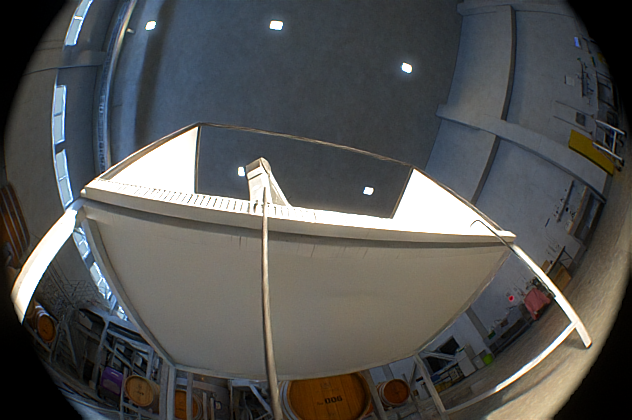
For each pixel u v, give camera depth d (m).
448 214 1.205
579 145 1.807
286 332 0.598
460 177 6.868
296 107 6.751
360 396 0.983
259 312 0.518
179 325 0.510
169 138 0.734
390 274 0.541
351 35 5.741
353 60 6.235
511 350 2.001
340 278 0.502
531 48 2.675
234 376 0.772
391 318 0.697
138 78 4.694
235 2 4.354
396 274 0.548
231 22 4.755
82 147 4.341
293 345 0.661
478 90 5.708
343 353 0.802
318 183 8.283
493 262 0.744
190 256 0.389
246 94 6.184
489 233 0.593
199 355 0.642
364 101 7.051
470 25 5.107
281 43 5.544
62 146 3.001
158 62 4.698
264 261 0.208
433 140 8.330
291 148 7.419
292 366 0.800
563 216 2.617
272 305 0.510
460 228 0.552
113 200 0.273
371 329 0.710
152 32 3.952
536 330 1.491
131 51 3.993
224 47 5.182
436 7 5.166
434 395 0.767
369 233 0.423
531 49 2.696
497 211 5.102
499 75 4.295
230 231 0.356
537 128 3.455
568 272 1.924
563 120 2.379
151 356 3.534
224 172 7.304
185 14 4.051
